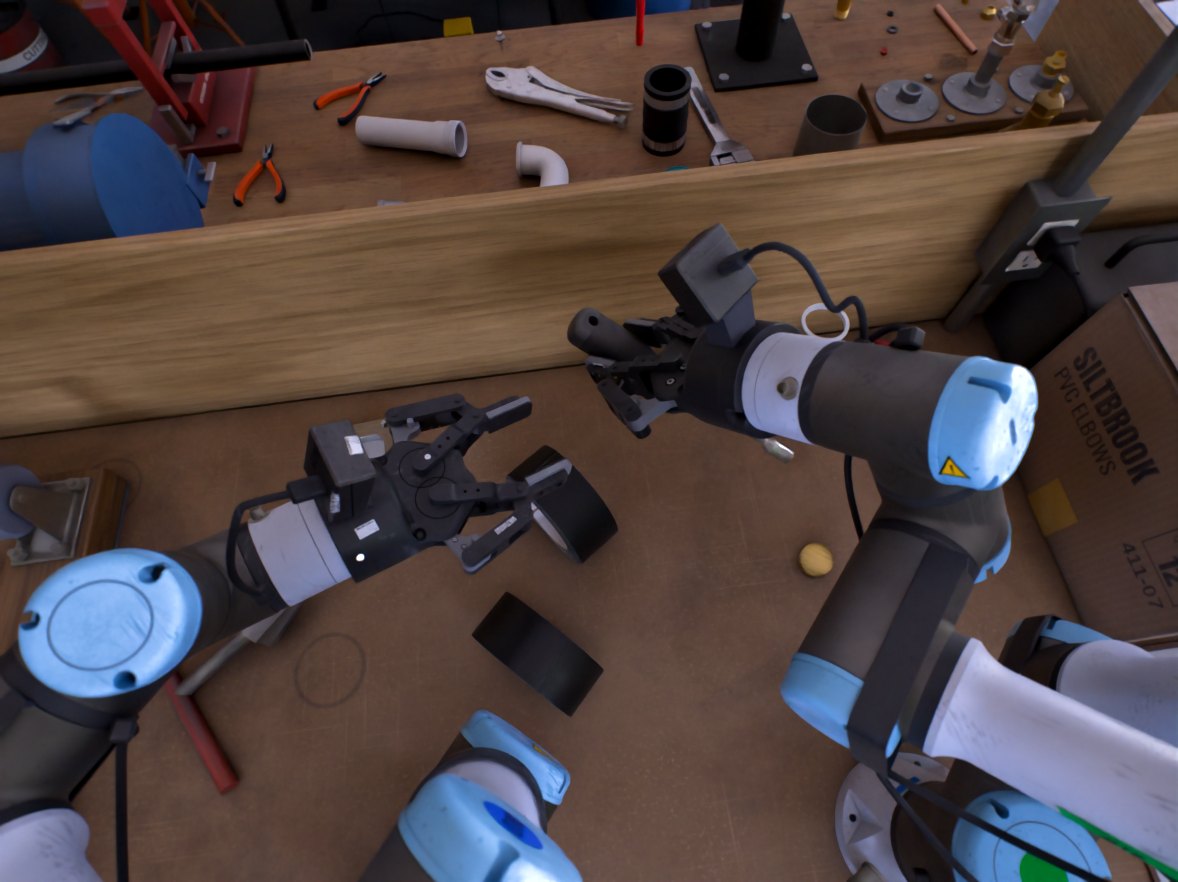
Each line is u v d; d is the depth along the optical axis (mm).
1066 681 414
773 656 637
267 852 577
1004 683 294
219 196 889
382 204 830
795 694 324
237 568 374
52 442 764
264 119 954
